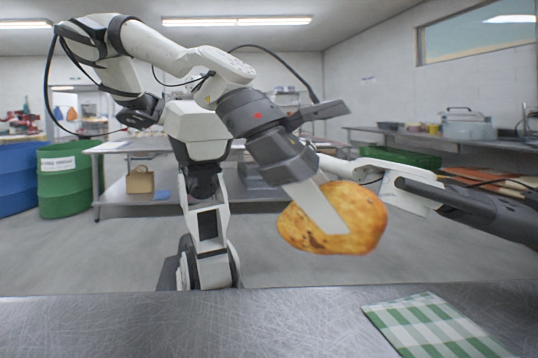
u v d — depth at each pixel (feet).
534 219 0.765
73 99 22.691
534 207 0.807
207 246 1.633
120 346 0.691
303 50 12.339
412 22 7.234
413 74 7.263
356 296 0.856
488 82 5.392
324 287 0.902
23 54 11.978
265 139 0.572
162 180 5.694
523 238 0.769
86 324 0.765
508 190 4.249
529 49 4.707
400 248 3.414
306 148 0.641
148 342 0.701
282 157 0.528
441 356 0.636
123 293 0.893
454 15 6.181
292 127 0.608
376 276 2.860
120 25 0.749
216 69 0.722
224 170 6.516
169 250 3.481
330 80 11.839
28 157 5.096
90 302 0.853
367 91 9.270
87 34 0.743
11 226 4.326
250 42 10.664
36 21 7.502
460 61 5.951
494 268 2.958
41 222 4.461
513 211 0.800
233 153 4.328
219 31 9.084
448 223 4.108
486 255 3.216
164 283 2.459
